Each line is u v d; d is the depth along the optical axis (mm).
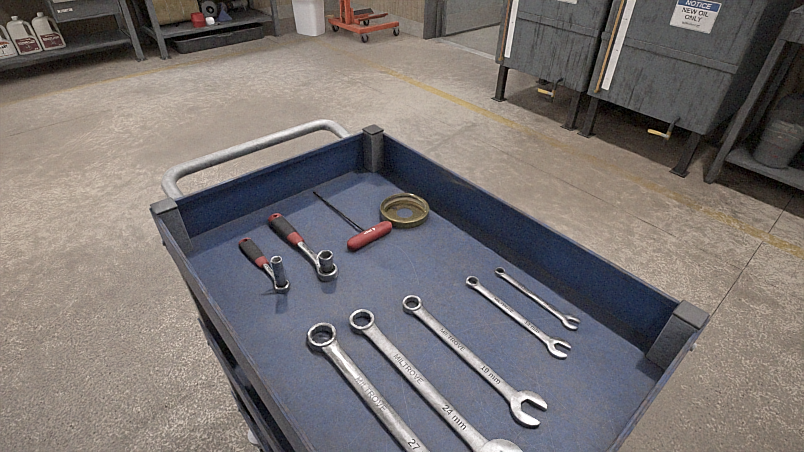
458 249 740
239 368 855
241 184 765
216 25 4150
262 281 672
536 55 2826
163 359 1450
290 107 3096
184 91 3313
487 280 683
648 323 589
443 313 629
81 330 1533
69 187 2252
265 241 747
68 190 2229
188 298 1667
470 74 3708
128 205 2135
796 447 1243
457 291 664
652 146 2739
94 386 1363
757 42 2062
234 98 3211
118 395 1342
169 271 1779
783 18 2220
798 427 1292
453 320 619
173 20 4127
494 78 3644
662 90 2325
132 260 1826
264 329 600
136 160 2481
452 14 4517
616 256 1906
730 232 2056
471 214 786
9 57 3362
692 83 2199
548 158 2584
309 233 766
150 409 1309
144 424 1271
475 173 2432
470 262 715
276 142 882
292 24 4930
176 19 4135
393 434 481
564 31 2613
